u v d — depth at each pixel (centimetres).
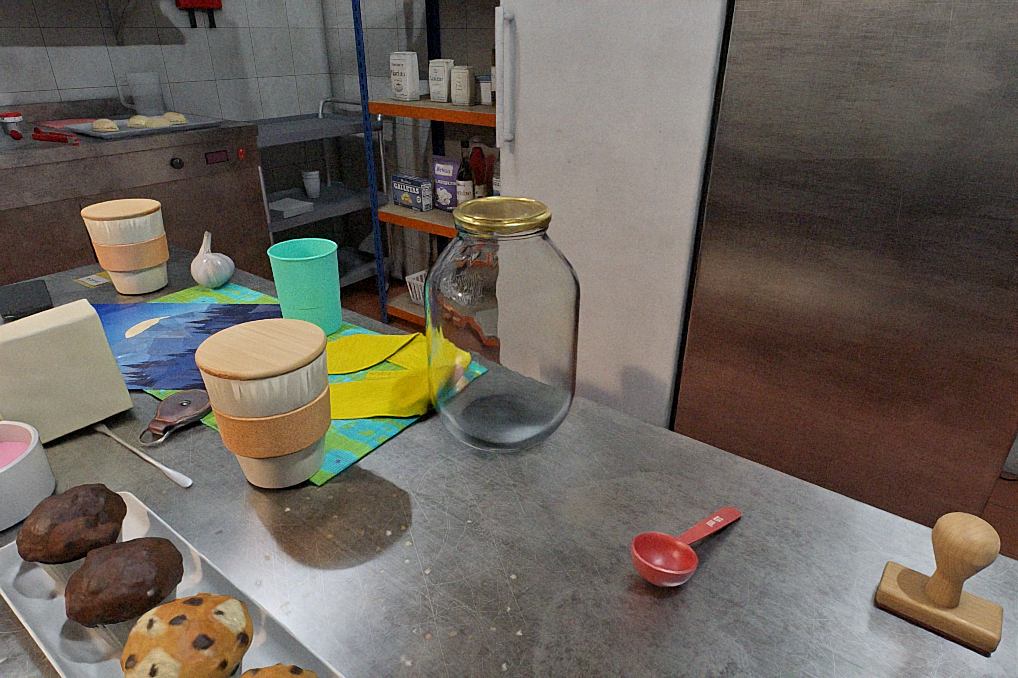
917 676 35.2
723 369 159.9
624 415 58.8
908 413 136.7
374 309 300.8
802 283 140.7
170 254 100.0
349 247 330.8
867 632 37.8
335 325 73.7
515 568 42.1
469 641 37.1
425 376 62.7
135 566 34.5
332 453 53.1
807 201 134.1
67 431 55.1
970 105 112.2
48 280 89.6
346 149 324.0
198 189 215.1
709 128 145.6
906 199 123.1
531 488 49.5
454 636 37.4
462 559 42.8
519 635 37.5
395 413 57.9
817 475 154.5
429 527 45.6
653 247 162.1
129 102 244.0
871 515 46.9
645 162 155.3
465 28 254.2
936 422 133.9
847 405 144.1
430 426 57.1
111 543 39.1
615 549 43.7
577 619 38.5
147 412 59.0
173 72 255.1
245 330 48.6
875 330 134.9
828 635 37.6
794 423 153.4
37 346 51.6
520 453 53.5
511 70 169.3
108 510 39.8
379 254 271.2
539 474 51.0
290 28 289.3
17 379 51.3
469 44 255.8
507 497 48.5
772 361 151.3
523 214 47.6
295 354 45.0
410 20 269.7
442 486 49.7
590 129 161.2
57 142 183.9
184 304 81.3
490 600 39.8
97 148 184.1
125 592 33.7
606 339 181.4
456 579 41.3
